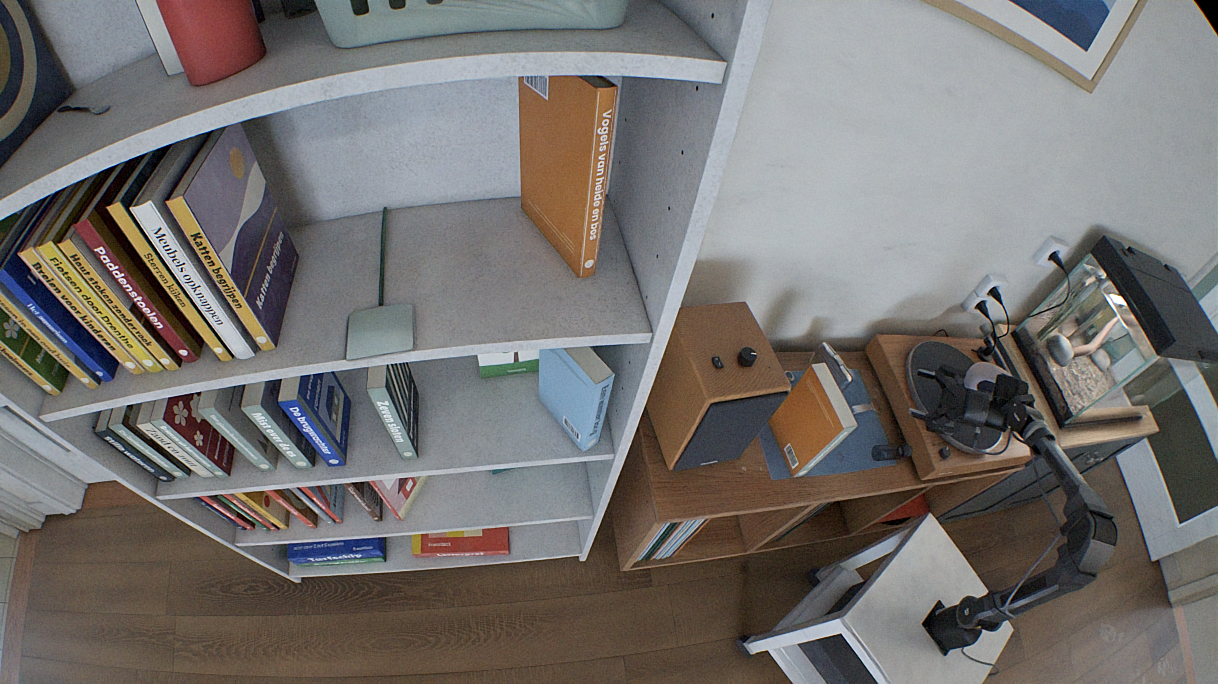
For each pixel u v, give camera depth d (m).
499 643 1.364
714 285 0.902
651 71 0.272
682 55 0.263
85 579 1.400
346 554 1.279
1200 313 0.556
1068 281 0.705
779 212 0.735
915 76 0.467
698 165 0.352
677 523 0.971
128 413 0.639
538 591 1.429
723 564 1.457
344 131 0.521
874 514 1.145
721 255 0.829
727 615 1.391
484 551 1.344
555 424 0.849
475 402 0.868
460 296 0.568
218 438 0.776
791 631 1.031
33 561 1.415
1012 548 1.444
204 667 1.302
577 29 0.281
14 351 0.430
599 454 0.825
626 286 0.575
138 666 1.285
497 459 0.822
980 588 0.832
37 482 1.292
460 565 1.373
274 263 0.529
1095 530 0.447
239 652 1.329
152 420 0.618
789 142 0.606
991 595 0.644
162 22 0.249
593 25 0.276
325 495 1.003
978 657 0.768
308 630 1.368
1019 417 0.653
